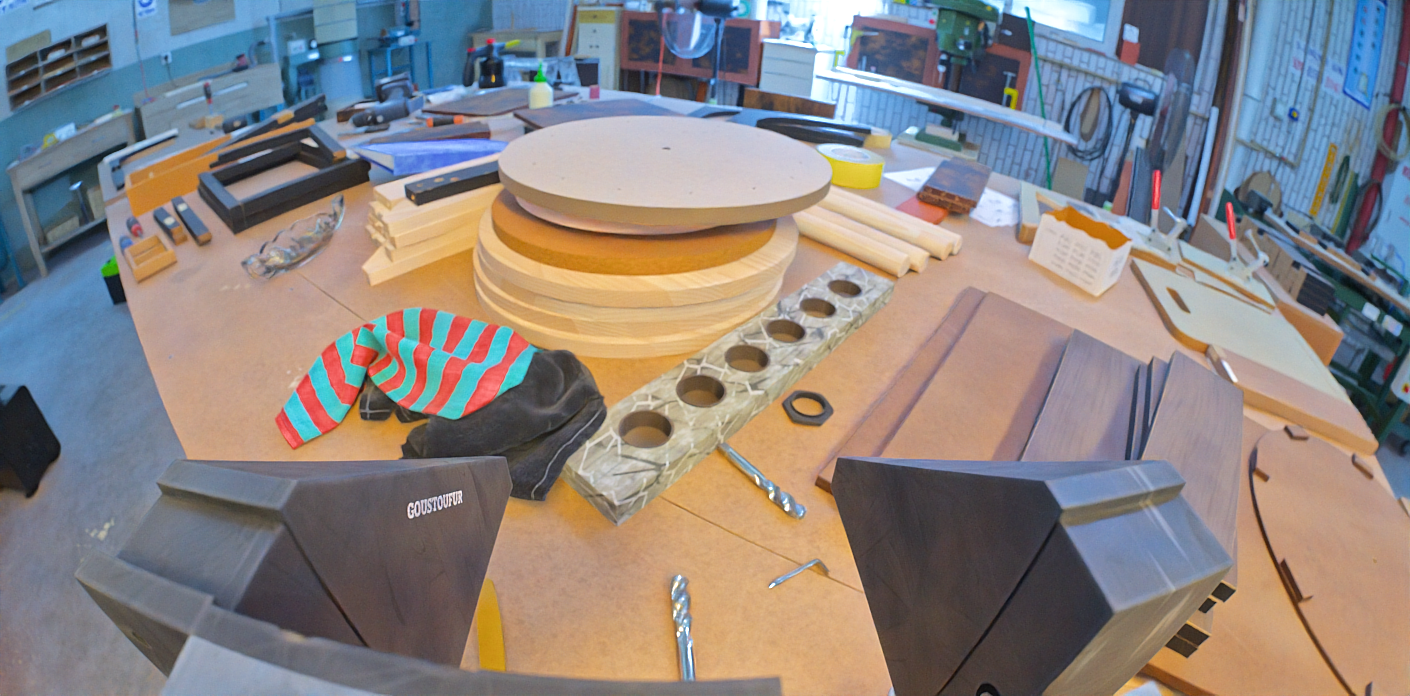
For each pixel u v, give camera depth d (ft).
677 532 1.180
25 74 4.882
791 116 4.333
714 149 2.124
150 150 4.640
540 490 1.169
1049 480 0.185
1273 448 1.262
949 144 9.560
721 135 2.342
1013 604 0.195
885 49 11.236
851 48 11.540
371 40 14.220
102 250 7.400
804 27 12.234
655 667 0.906
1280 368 1.814
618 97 5.574
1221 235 5.106
